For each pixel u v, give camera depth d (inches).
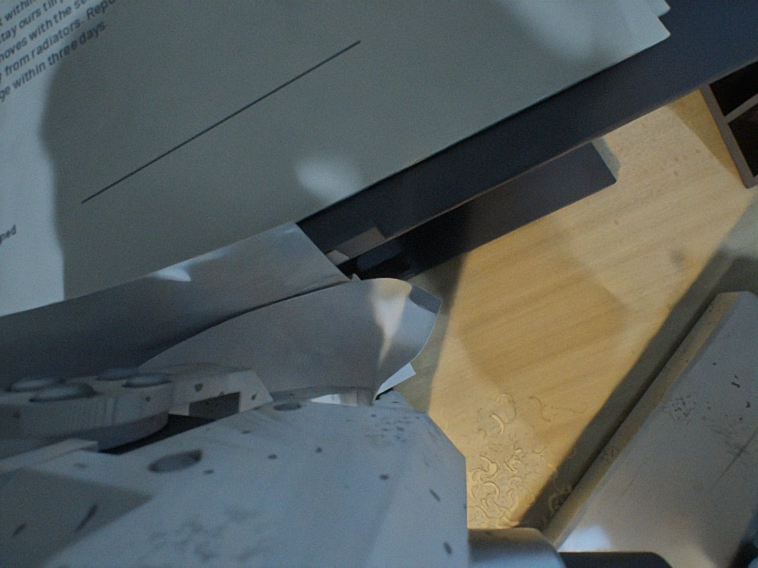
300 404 2.03
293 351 3.86
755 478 4.09
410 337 3.79
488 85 2.84
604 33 2.67
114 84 3.87
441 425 5.50
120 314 2.21
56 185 3.87
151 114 3.68
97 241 3.62
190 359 2.84
